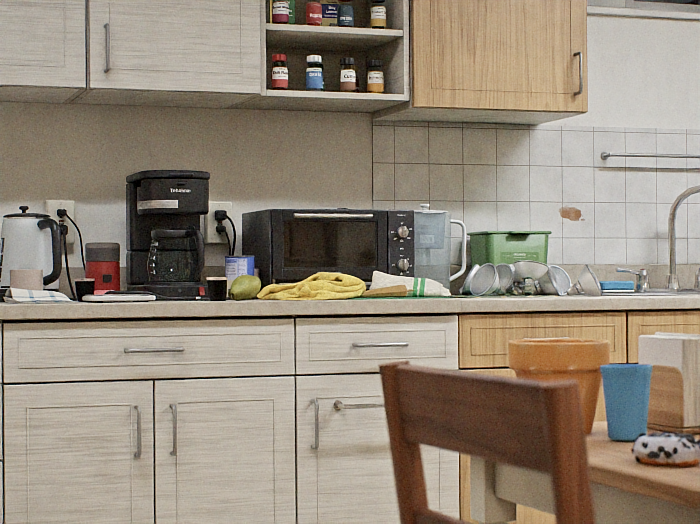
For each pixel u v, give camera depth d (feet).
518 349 6.839
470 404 4.308
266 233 12.889
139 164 13.569
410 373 4.688
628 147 15.172
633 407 6.533
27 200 13.240
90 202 13.421
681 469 5.601
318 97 13.052
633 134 15.192
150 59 12.504
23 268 12.266
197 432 11.609
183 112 13.706
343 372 12.005
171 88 12.559
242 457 11.724
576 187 14.976
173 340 11.554
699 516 5.376
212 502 11.642
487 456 4.250
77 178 13.385
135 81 12.461
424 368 4.612
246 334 11.744
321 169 14.133
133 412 11.447
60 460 11.264
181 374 11.572
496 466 7.008
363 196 14.267
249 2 12.787
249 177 13.903
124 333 11.431
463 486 12.371
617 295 13.210
